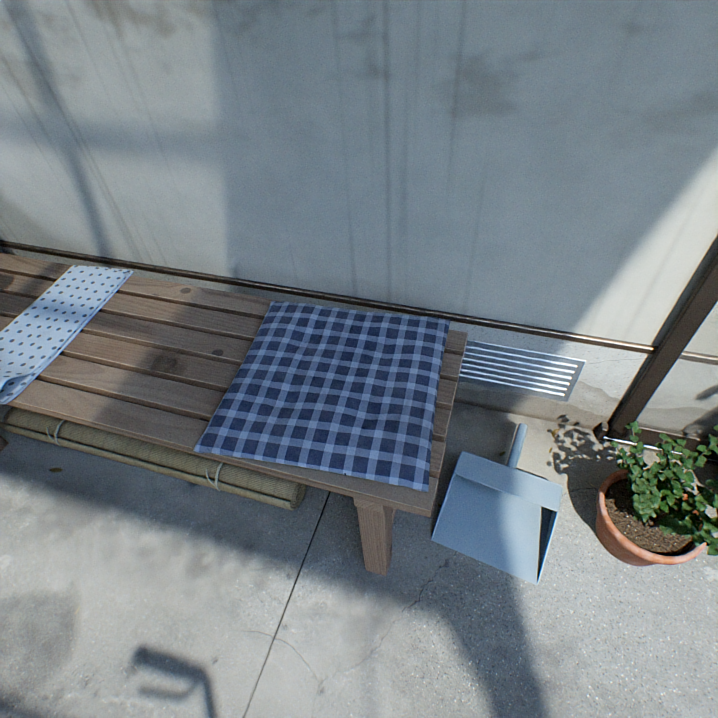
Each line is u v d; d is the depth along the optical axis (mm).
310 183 951
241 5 751
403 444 717
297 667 905
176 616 978
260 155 938
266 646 932
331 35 743
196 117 919
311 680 890
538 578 985
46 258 1400
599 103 702
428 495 692
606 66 668
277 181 971
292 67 796
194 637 950
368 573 1018
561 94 708
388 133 829
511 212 868
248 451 735
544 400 1204
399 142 835
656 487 916
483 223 902
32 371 894
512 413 1280
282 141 901
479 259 963
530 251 915
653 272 871
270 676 898
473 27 680
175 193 1076
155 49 845
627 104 693
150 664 922
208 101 887
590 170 774
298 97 830
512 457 1109
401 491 699
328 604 979
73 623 980
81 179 1133
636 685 863
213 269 1227
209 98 882
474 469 1094
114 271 1112
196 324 979
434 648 915
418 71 743
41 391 872
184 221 1132
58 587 1032
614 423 1157
